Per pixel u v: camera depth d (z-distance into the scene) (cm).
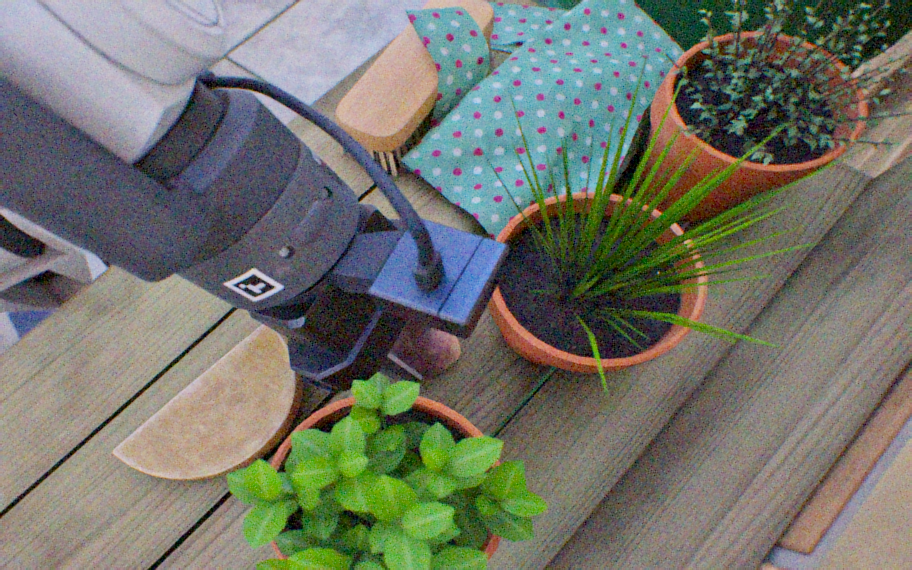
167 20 14.5
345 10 153.7
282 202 20.3
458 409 36.4
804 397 23.3
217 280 21.9
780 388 25.9
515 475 19.9
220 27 16.9
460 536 22.6
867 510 18.6
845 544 18.2
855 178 41.3
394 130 37.8
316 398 36.9
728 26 60.9
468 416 36.3
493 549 24.0
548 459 35.3
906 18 61.8
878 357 22.9
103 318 39.0
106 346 38.4
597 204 23.9
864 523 18.3
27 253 64.8
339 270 22.9
